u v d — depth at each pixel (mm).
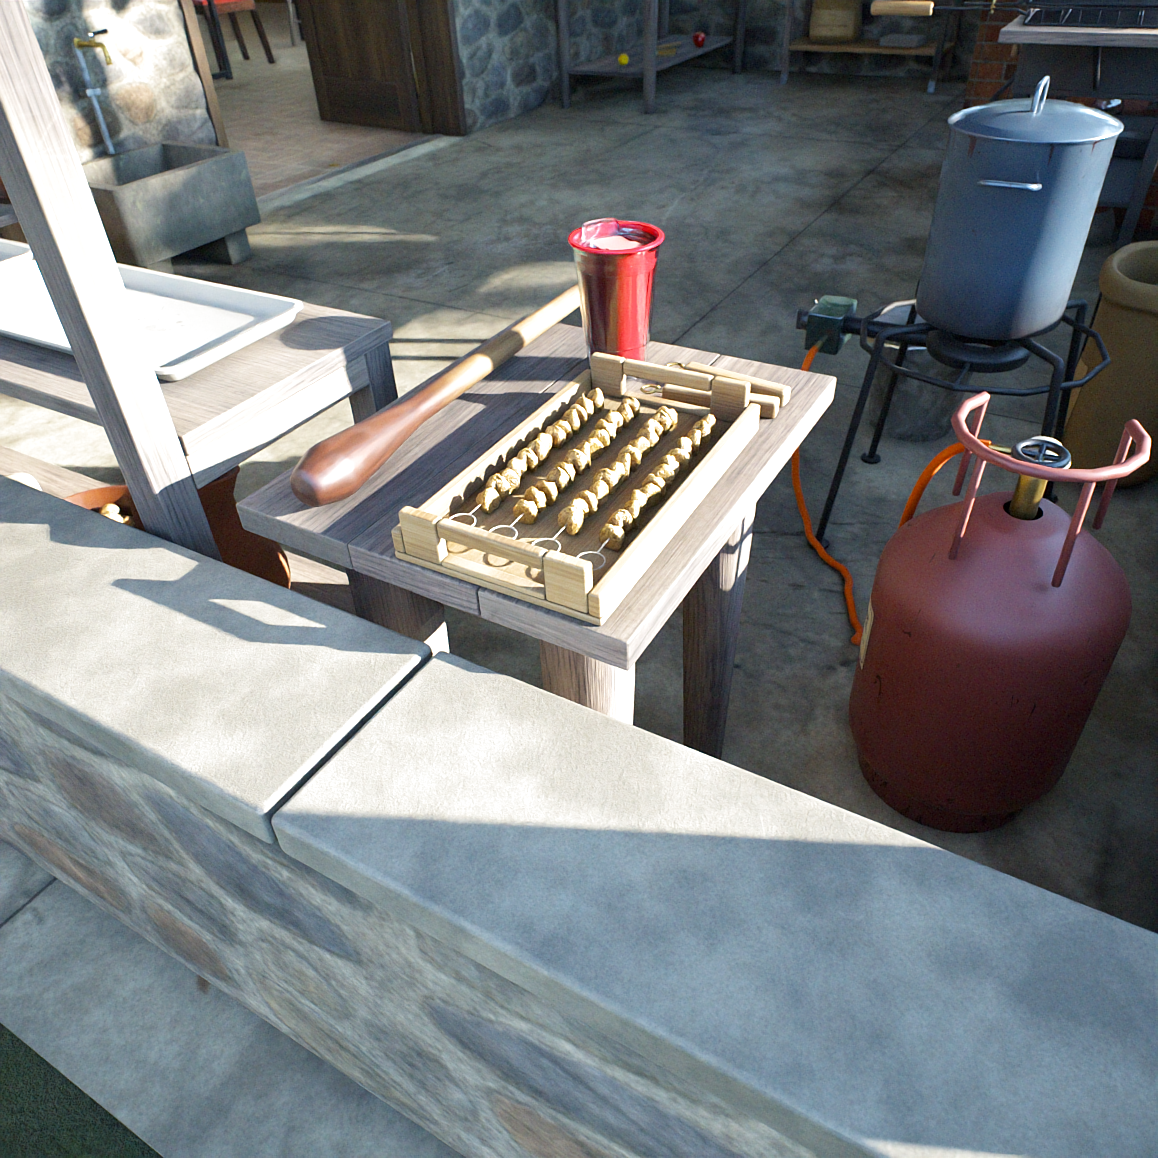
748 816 596
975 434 1099
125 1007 1109
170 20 3229
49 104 686
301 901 766
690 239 3291
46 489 1661
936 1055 473
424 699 694
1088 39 1689
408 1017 793
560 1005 533
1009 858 1222
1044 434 1480
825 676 1508
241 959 980
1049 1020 485
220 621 778
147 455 847
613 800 611
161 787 789
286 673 723
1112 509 1851
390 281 3075
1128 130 2595
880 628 1154
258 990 1018
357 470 824
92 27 2998
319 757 656
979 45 4140
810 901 546
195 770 647
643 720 1447
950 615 1047
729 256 3133
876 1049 477
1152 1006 489
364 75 4809
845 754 1375
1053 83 2034
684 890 555
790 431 915
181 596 807
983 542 1051
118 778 840
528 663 1562
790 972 512
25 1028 1094
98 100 3090
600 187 3877
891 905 542
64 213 718
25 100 671
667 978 512
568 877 566
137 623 780
